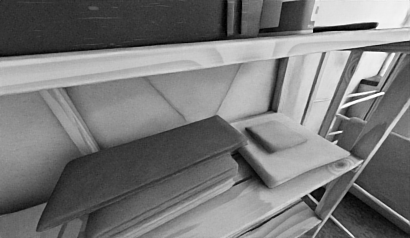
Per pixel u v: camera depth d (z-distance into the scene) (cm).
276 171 38.2
